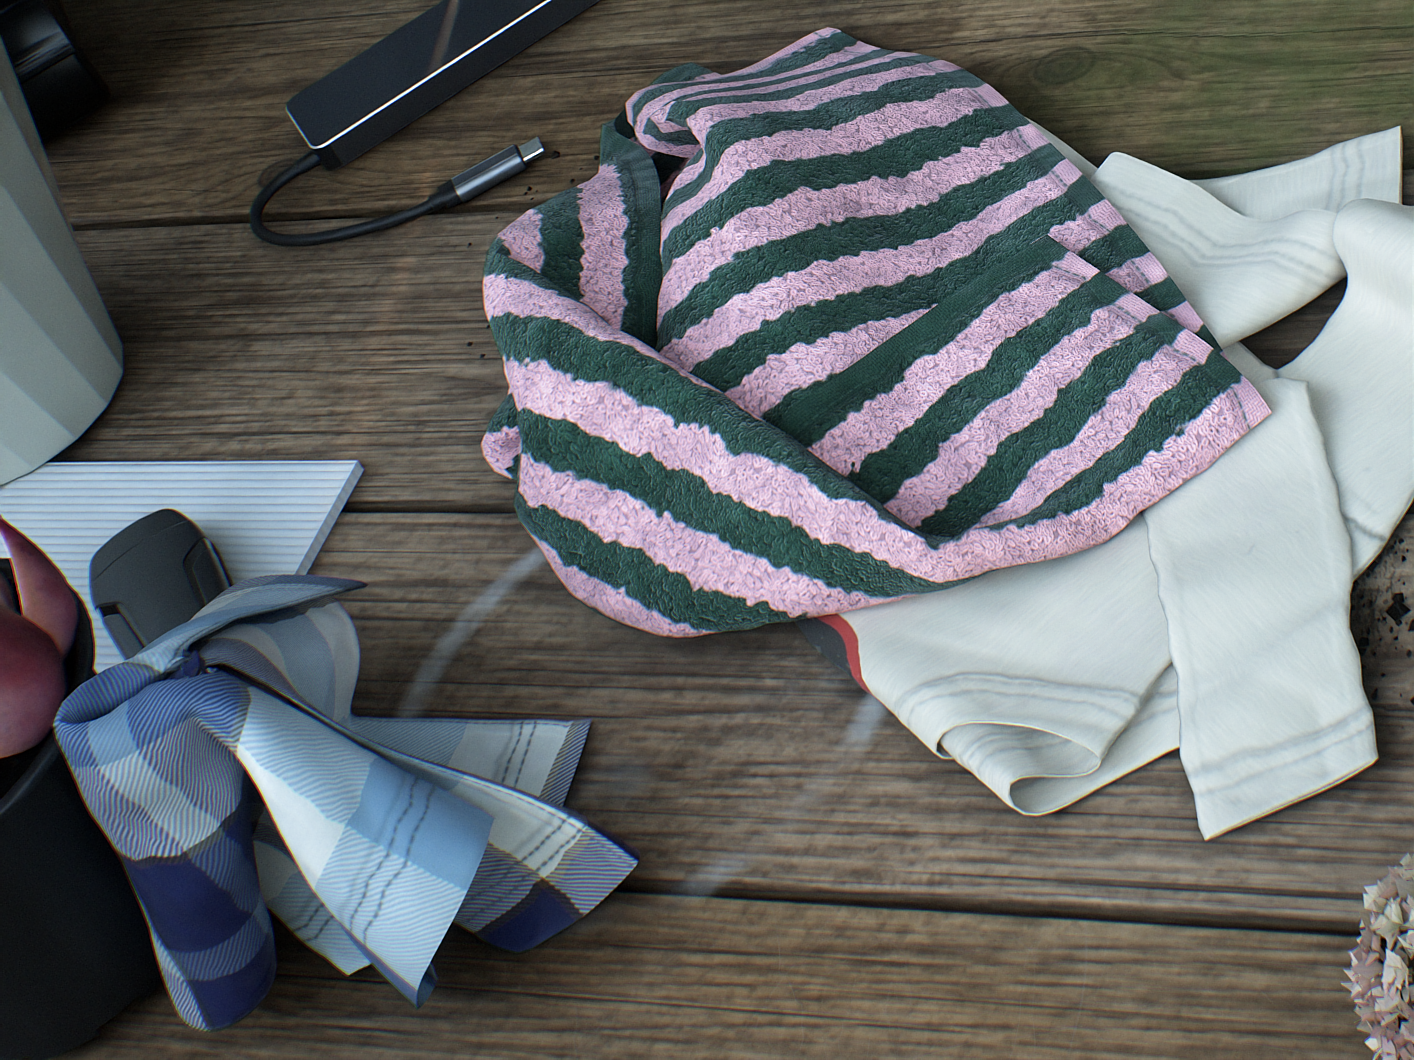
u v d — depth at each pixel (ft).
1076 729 2.849
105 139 4.069
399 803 2.796
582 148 3.715
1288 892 2.690
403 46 3.903
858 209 3.282
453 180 3.713
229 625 2.992
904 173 3.330
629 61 3.797
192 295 3.782
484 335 3.547
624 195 3.409
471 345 3.543
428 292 3.633
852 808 2.913
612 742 3.070
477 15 3.893
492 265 3.264
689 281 3.239
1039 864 2.799
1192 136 3.367
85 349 3.641
